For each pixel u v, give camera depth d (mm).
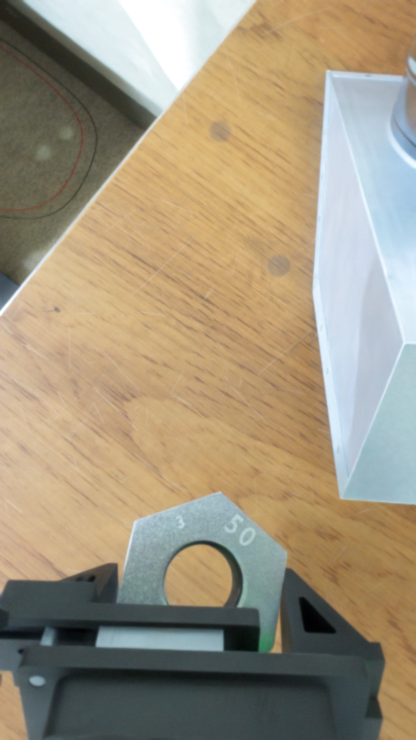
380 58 353
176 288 346
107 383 343
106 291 345
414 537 339
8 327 344
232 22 635
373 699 214
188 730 161
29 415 341
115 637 187
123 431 341
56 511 339
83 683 173
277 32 354
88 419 341
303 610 235
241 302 345
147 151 350
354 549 339
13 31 1155
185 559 338
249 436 342
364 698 177
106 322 344
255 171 349
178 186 349
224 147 350
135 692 171
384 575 338
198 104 351
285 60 353
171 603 337
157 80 900
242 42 353
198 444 341
